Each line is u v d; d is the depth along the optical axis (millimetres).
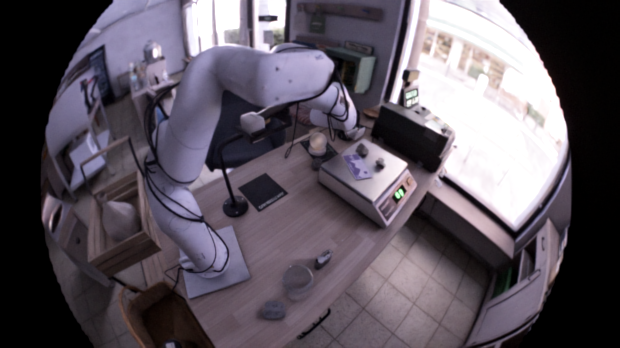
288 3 1744
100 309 912
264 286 534
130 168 2119
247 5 2172
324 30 1566
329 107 485
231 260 570
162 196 326
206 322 439
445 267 1492
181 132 275
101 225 843
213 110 290
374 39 1379
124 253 715
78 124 1274
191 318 606
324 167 748
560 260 338
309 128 2016
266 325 457
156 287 673
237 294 509
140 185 952
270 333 443
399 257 1574
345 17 1427
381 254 1594
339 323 1206
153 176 361
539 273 595
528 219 1010
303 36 1823
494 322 802
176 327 628
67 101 963
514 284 1098
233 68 262
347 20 1434
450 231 1678
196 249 426
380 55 1428
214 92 289
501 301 901
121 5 1389
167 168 296
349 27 1465
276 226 678
